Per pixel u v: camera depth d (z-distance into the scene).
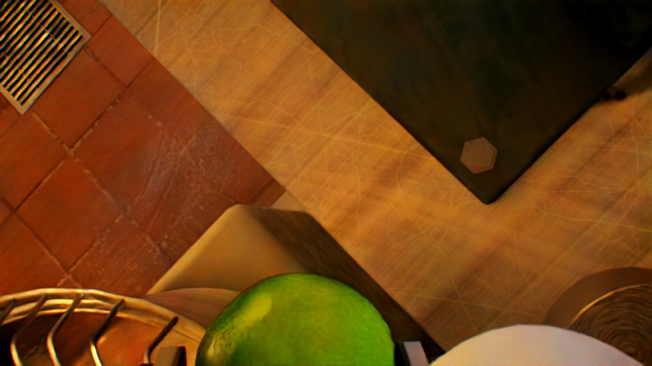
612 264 0.369
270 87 0.412
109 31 1.438
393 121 0.396
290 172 0.408
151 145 1.407
